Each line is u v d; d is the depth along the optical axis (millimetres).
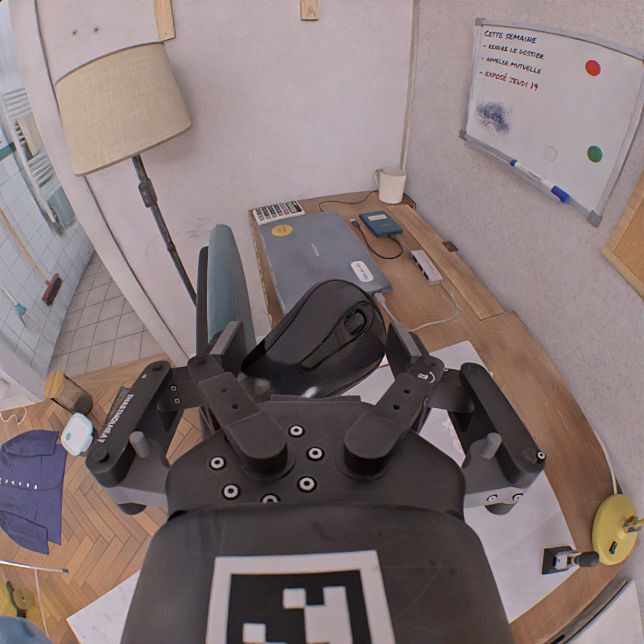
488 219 559
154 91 327
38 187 1186
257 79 536
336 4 412
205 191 733
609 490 274
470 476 70
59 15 189
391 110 683
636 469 254
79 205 589
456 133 551
